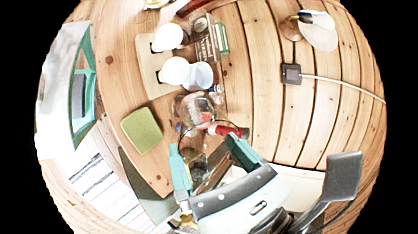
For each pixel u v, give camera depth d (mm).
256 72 366
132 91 187
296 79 259
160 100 253
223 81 488
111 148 625
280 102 356
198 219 54
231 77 440
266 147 478
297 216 412
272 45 274
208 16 229
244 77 405
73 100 209
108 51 110
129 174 406
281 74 308
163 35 129
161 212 240
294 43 211
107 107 143
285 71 276
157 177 260
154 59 192
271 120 411
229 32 338
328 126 237
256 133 484
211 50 288
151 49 181
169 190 297
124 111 178
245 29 296
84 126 235
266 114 416
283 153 426
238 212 55
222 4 260
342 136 184
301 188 386
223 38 297
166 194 286
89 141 436
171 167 97
